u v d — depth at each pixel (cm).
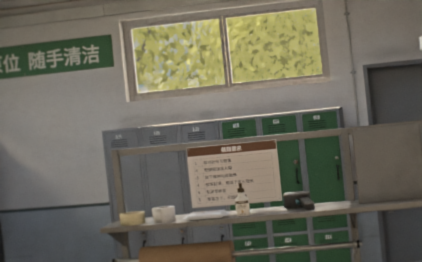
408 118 751.7
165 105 759.1
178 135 711.2
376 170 404.5
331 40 741.6
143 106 761.6
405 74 752.7
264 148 426.1
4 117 778.1
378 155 404.4
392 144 403.1
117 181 435.6
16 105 776.8
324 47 751.2
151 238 712.8
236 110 751.0
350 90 738.8
